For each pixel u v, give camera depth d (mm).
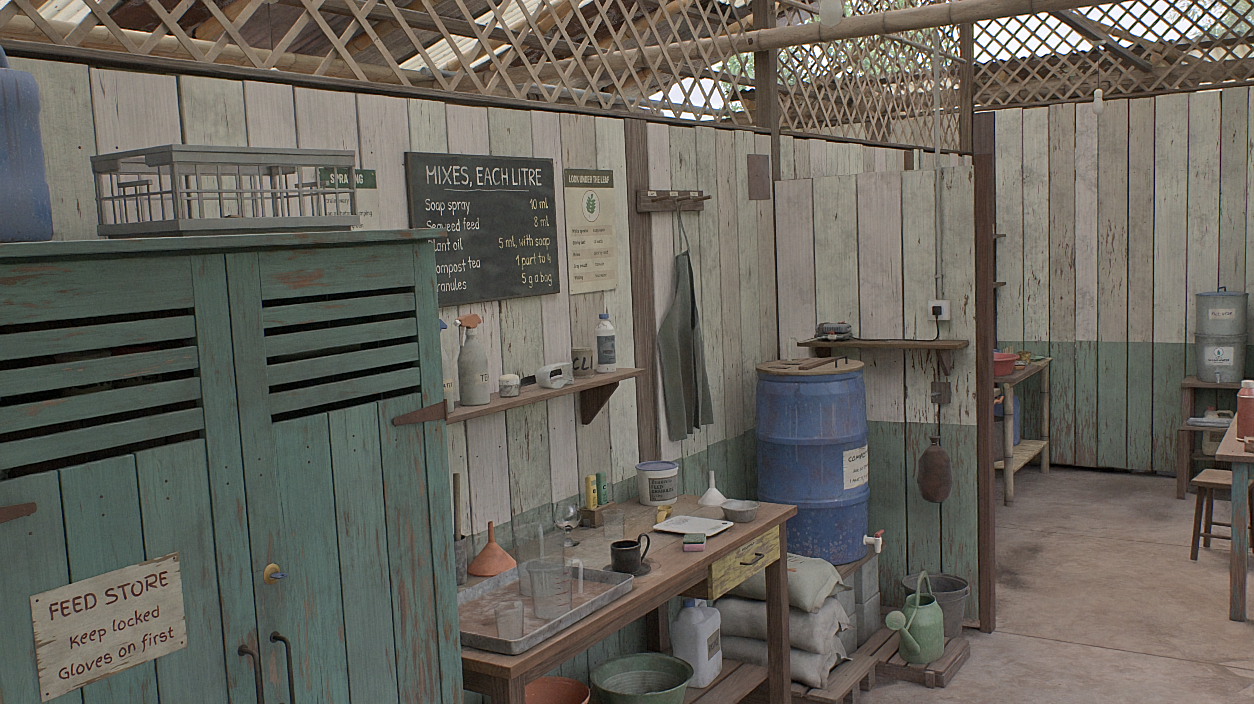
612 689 3743
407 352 2385
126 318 2368
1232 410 7115
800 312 5104
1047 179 7543
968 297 4688
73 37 2341
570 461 3802
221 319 1984
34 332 1704
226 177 2607
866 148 6077
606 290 3964
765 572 3884
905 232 4798
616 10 7317
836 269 4986
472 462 3372
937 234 4703
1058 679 4311
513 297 3493
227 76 2648
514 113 3503
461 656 2631
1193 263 7133
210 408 1969
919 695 4224
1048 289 7628
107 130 2354
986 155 4579
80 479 1773
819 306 5051
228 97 2607
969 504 4792
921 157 6809
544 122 3635
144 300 1855
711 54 5082
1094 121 7343
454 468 3304
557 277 3686
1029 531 6317
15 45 2186
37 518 1716
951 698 4185
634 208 4107
